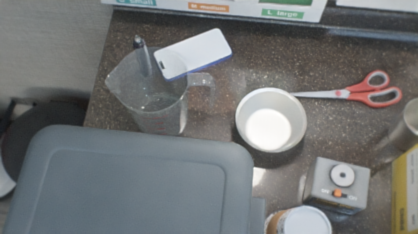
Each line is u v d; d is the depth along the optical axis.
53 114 1.252
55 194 0.470
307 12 0.709
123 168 0.482
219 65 0.806
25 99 1.431
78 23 0.970
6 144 1.223
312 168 0.670
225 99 0.776
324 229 0.533
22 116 1.263
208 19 0.850
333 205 0.650
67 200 0.467
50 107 1.268
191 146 0.490
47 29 1.010
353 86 0.772
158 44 0.827
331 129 0.750
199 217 0.458
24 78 1.287
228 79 0.793
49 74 1.240
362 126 0.752
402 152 0.731
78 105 1.318
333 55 0.813
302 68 0.802
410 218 0.613
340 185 0.633
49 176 0.479
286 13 0.718
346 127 0.751
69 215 0.460
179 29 0.841
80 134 0.497
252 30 0.838
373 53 0.814
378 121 0.755
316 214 0.540
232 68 0.803
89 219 0.459
